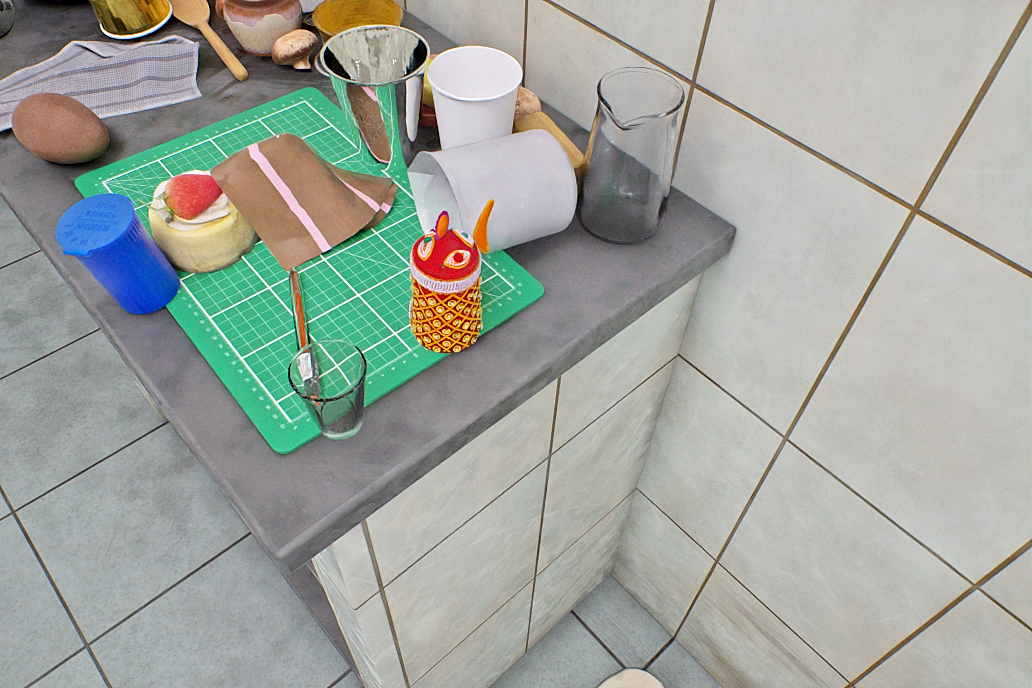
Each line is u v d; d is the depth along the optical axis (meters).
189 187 0.582
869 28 0.504
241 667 1.198
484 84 0.698
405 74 0.693
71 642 1.216
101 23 0.828
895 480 0.694
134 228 0.544
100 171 0.692
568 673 1.206
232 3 0.788
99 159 0.708
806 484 0.791
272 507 0.498
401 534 0.629
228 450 0.523
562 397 0.688
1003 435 0.586
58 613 1.243
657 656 1.226
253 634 1.230
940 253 0.547
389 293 0.611
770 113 0.593
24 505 1.357
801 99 0.567
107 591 1.267
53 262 0.633
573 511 0.930
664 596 1.189
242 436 0.530
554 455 0.765
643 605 1.268
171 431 1.458
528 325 0.599
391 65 0.693
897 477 0.690
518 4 0.746
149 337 0.581
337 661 1.208
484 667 1.095
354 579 0.620
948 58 0.477
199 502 1.369
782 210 0.632
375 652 0.754
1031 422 0.562
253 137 0.730
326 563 0.635
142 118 0.748
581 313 0.609
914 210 0.545
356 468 0.517
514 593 0.970
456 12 0.826
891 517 0.722
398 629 0.760
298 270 0.624
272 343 0.576
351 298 0.607
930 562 0.714
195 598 1.263
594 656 1.223
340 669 1.200
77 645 1.213
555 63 0.749
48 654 1.204
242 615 1.248
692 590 1.107
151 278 0.573
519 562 0.904
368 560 0.616
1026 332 0.530
